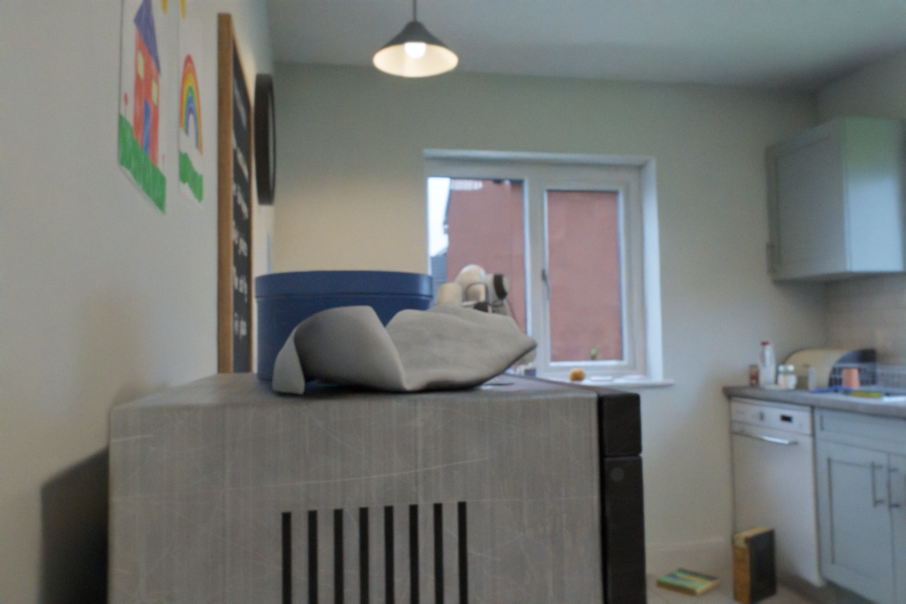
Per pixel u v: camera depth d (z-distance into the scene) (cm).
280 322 70.3
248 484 45.0
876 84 350.1
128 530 43.6
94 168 56.8
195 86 106.6
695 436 367.4
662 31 311.9
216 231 129.9
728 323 374.4
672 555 359.8
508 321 60.9
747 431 354.5
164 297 83.5
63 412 49.4
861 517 283.9
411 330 57.9
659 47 329.1
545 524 48.5
